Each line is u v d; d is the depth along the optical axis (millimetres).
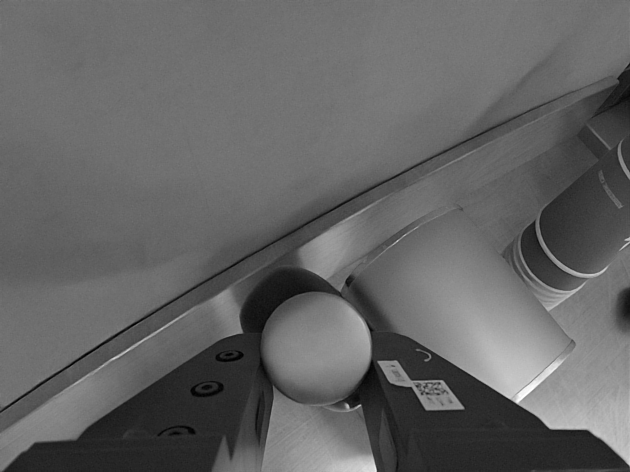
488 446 60
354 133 232
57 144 126
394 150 277
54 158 130
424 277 207
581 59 326
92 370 237
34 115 113
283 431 332
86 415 273
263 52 148
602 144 490
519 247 328
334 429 341
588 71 359
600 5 261
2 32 88
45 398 228
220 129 168
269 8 132
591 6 255
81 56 107
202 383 92
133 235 188
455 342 207
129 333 245
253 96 164
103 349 240
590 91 383
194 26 122
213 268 258
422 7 174
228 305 283
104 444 60
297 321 97
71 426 271
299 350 100
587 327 415
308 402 105
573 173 460
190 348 299
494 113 321
